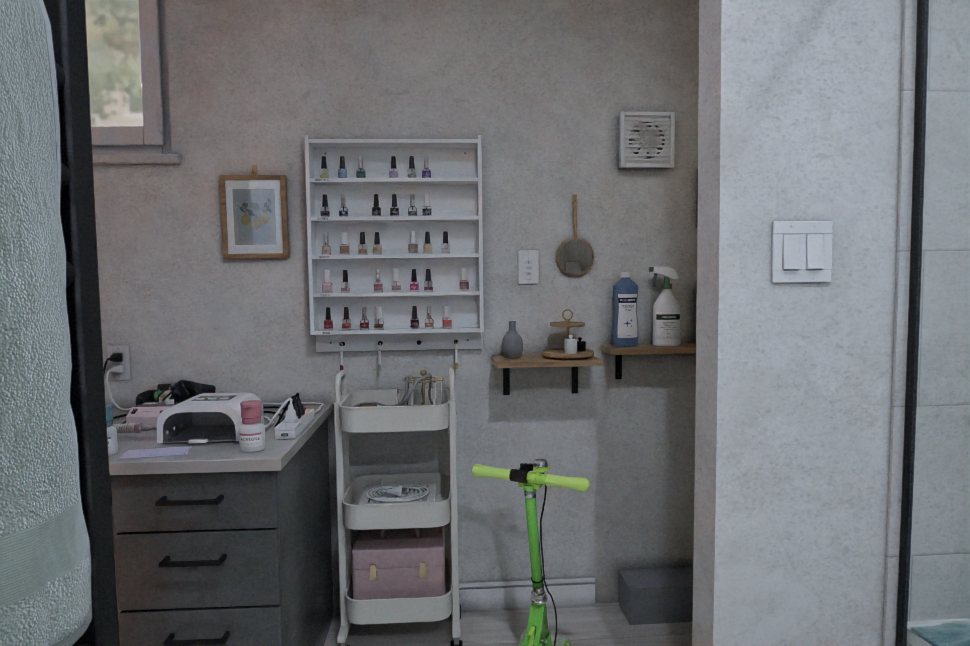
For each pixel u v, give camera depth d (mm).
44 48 385
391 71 1997
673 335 2021
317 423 1802
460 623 2044
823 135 1130
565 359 1945
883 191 1144
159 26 1977
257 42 1966
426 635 1976
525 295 2072
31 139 361
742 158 1124
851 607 1196
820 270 1141
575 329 2090
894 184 1145
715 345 1156
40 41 381
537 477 1608
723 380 1150
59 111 430
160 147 2012
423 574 1826
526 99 2029
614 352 1976
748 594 1181
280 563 1455
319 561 1887
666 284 2020
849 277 1151
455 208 2027
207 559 1425
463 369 2076
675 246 2091
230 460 1393
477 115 2023
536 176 2048
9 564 337
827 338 1157
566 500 2128
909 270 1149
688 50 2050
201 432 1626
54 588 370
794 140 1128
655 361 2114
